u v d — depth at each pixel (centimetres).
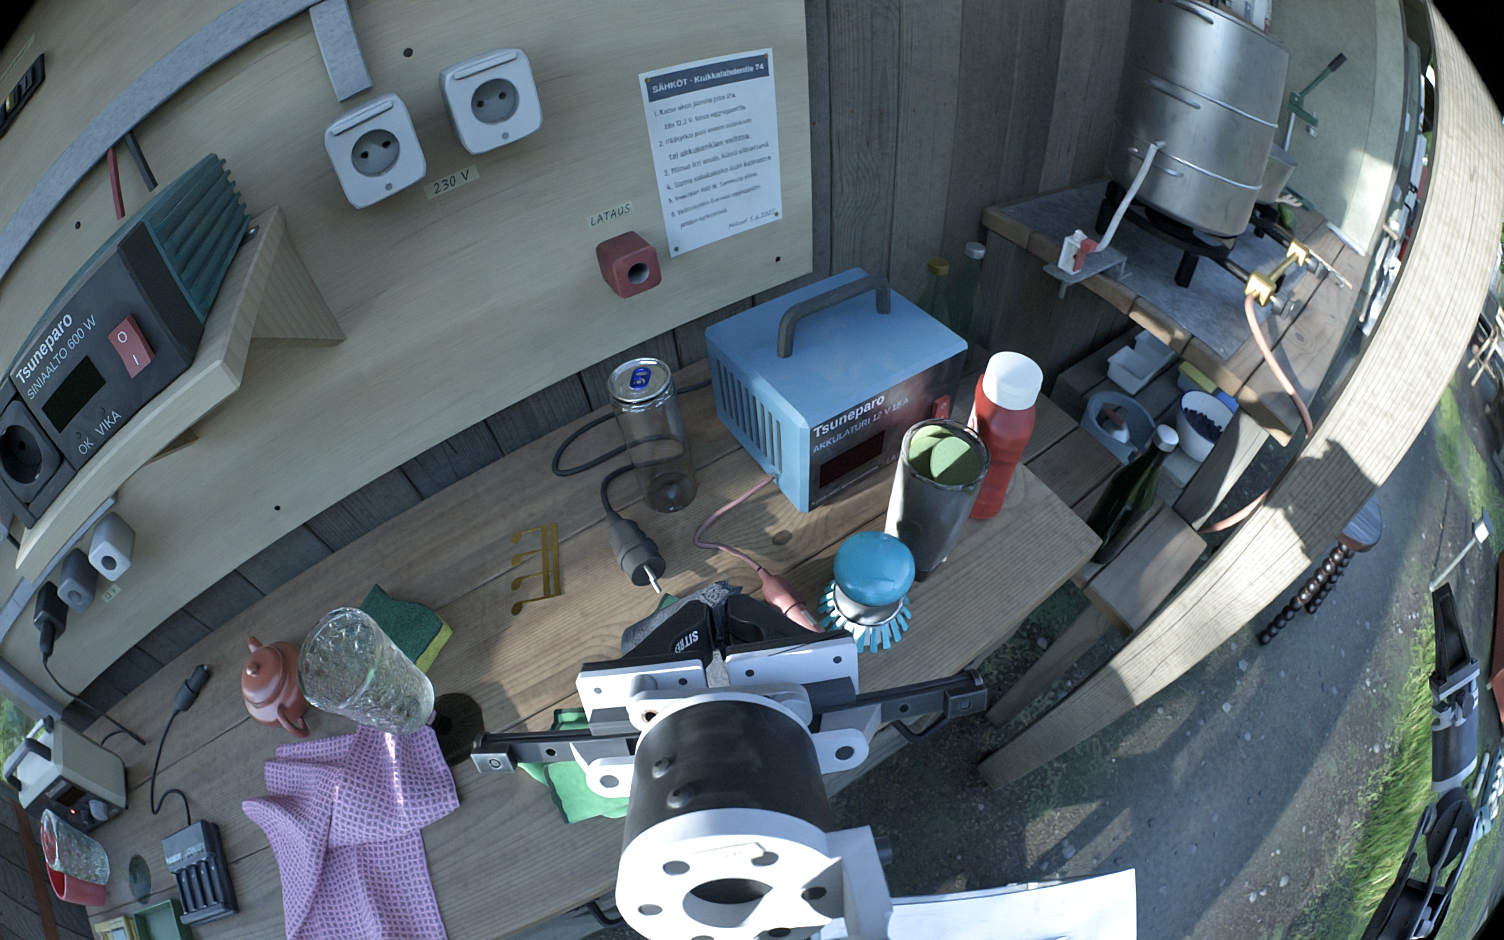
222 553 50.8
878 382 49.0
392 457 58.1
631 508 60.4
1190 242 63.3
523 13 34.6
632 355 72.5
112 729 45.8
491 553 58.7
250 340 23.3
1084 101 78.4
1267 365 58.1
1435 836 10.4
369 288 44.7
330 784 40.7
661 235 58.2
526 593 55.5
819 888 12.1
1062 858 96.9
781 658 18.6
